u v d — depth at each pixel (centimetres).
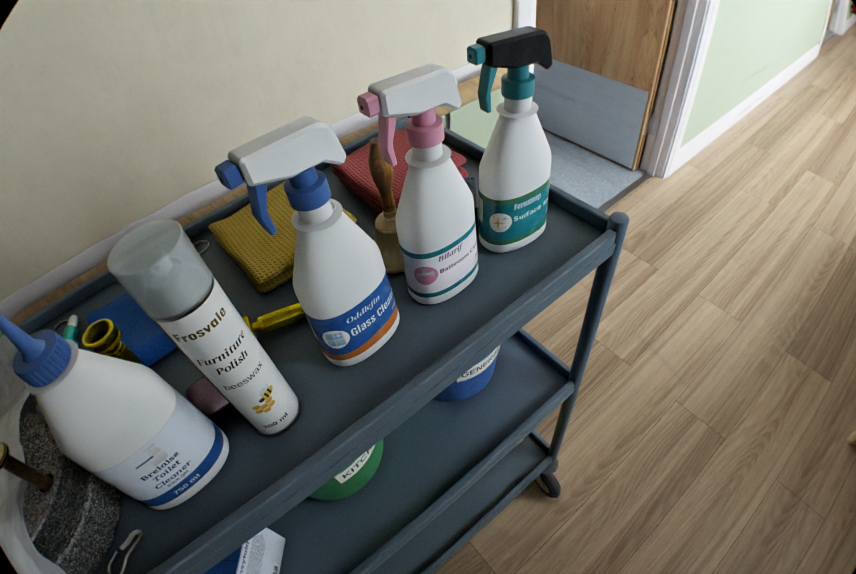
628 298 162.1
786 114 240.1
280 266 53.2
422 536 100.9
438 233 42.9
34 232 58.8
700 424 127.3
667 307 157.4
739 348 142.5
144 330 50.9
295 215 36.1
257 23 64.4
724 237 177.6
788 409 125.9
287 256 53.9
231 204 65.2
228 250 55.9
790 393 129.2
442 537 100.3
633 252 177.3
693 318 152.9
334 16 71.4
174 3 55.6
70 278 65.6
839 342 138.2
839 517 102.0
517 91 41.5
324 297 38.0
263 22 64.9
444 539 100.0
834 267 160.2
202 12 58.6
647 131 199.2
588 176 214.4
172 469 34.6
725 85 200.4
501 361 86.9
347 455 39.8
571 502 117.6
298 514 71.2
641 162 212.7
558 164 223.6
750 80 221.4
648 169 209.2
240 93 68.8
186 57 60.6
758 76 227.3
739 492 112.6
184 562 32.6
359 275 39.1
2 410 39.8
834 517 102.4
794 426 122.0
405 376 44.5
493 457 72.6
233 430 42.4
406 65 85.9
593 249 50.9
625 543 108.8
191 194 72.3
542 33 39.0
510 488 106.2
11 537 26.7
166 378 47.3
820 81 268.6
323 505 71.9
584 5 184.0
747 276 162.6
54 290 64.7
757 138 224.8
